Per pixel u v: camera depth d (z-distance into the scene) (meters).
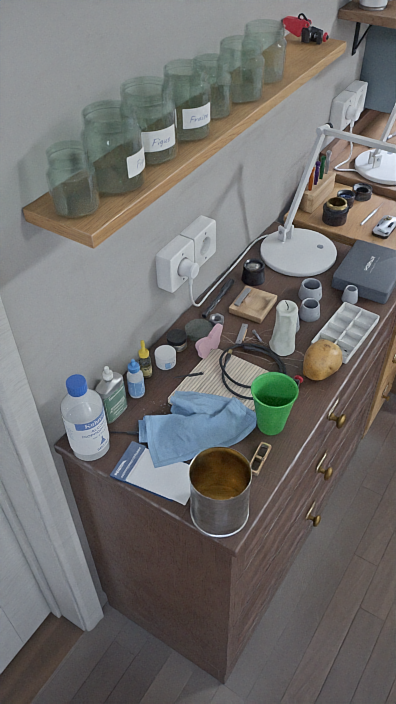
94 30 0.828
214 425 1.138
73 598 1.485
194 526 1.014
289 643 1.597
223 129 0.993
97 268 1.045
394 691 1.514
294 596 1.684
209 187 1.271
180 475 1.079
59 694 1.521
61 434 1.151
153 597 1.408
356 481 1.937
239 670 1.553
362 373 1.476
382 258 1.457
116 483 1.078
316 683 1.529
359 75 1.778
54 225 0.820
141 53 0.928
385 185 1.701
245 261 1.448
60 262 0.955
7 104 0.753
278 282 1.457
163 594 1.354
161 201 1.135
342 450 1.721
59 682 1.540
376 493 1.906
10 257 0.858
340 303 1.401
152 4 0.907
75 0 0.780
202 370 1.254
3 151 0.776
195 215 1.266
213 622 1.285
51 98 0.810
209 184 1.266
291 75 1.143
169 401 1.197
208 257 1.310
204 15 1.026
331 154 1.769
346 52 1.625
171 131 0.887
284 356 1.285
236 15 1.109
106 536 1.325
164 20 0.944
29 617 1.563
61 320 1.015
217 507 0.933
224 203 1.358
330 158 1.775
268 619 1.641
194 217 1.266
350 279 1.404
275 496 1.070
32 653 1.590
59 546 1.291
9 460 1.078
